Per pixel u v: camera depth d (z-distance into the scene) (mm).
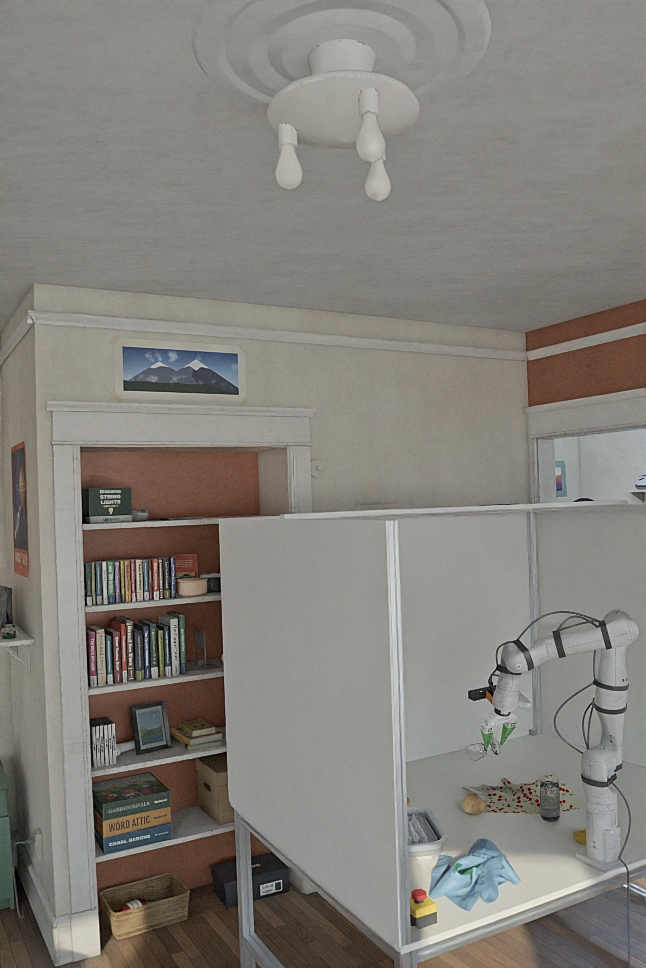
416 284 3413
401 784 1961
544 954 3097
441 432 4174
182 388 3475
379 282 3363
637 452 7406
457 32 1526
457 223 2658
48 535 3178
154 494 3738
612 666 2332
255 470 4000
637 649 3184
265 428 3648
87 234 2633
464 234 2773
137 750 3440
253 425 3619
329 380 3847
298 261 3029
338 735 2194
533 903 2146
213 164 2126
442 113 1879
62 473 3193
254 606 2702
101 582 3356
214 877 3695
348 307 3785
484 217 2606
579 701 3470
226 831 3518
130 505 3458
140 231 2628
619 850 2339
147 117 1846
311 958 3139
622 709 2314
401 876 1947
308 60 1571
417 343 4077
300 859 2430
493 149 2086
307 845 2384
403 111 1546
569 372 4212
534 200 2463
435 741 3427
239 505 3951
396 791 1948
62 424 3198
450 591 3487
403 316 4010
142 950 3225
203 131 1931
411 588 3391
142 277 3162
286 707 2493
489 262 3118
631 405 3842
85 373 3270
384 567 1963
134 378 3370
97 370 3295
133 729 3461
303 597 2367
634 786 2959
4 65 1590
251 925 2944
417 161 2151
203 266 3048
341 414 3874
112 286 3272
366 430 3943
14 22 1446
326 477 3822
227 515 3918
